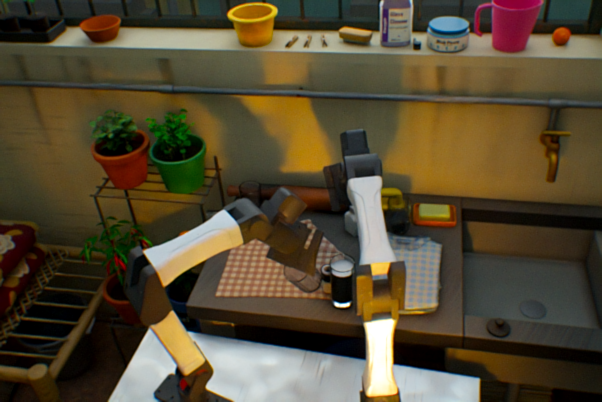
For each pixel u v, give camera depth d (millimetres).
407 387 1419
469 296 1773
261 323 1554
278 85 1755
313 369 1476
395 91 1693
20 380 1830
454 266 1622
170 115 1894
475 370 1562
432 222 1747
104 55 1809
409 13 1603
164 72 1804
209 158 1967
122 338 2456
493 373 1556
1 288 2010
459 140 1747
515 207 1801
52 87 1870
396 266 1080
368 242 1109
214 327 1684
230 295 1588
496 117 1681
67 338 1992
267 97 1786
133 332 2477
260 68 1733
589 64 1542
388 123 1759
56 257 2253
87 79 1873
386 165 1849
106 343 2440
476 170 1797
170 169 1753
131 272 1159
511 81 1610
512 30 1543
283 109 1800
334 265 1482
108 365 2353
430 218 1757
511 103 1604
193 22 1848
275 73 1733
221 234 1180
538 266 1852
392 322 1145
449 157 1788
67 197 2205
